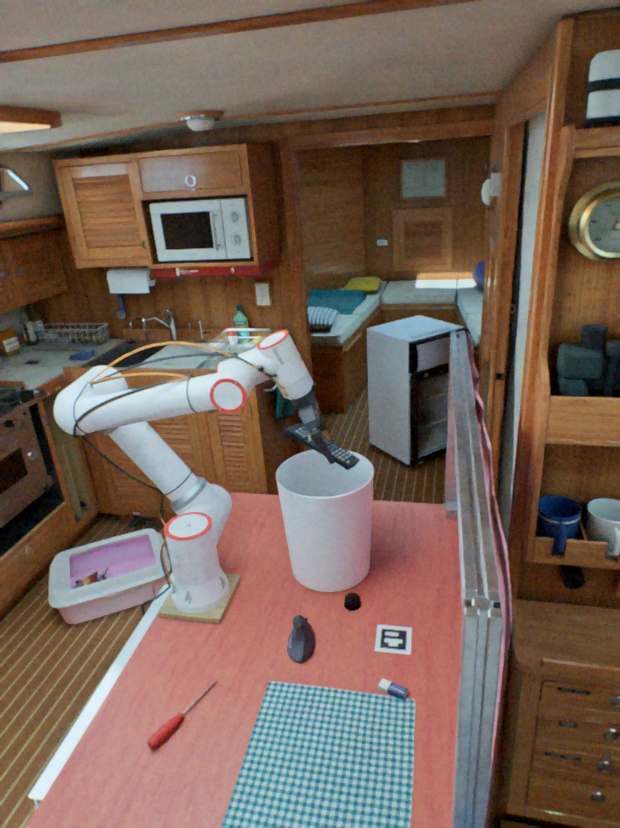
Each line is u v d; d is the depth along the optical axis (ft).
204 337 10.455
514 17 2.801
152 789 3.395
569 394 3.303
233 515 6.017
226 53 3.173
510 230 6.204
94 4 2.105
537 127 5.844
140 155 8.151
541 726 3.984
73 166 8.736
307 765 3.465
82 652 7.618
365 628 4.448
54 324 11.018
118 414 4.088
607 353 3.186
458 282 18.134
